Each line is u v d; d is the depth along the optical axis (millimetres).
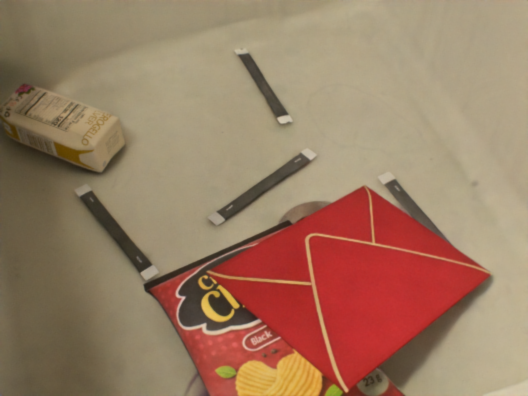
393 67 735
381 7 770
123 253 609
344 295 531
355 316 517
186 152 675
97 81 732
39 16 684
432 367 539
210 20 745
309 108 705
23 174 664
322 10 774
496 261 593
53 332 565
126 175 660
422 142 674
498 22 588
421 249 586
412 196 637
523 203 607
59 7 684
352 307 524
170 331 564
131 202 641
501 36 588
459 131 669
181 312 533
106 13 703
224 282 522
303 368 495
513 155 609
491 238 607
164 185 652
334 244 571
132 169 664
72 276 596
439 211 626
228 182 653
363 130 686
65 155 654
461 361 542
